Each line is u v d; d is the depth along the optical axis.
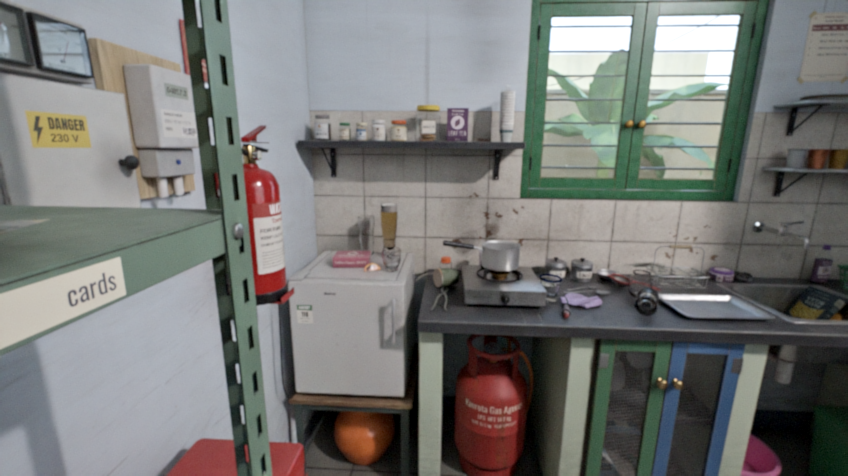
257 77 1.308
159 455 0.893
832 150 1.613
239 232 0.347
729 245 1.813
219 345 1.121
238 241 0.360
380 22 1.692
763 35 1.642
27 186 0.529
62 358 0.663
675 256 1.840
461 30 1.680
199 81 0.343
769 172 1.733
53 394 0.649
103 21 0.727
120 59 0.741
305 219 1.773
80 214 0.330
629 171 1.796
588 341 1.358
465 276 1.567
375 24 1.695
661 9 1.644
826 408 1.661
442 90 1.739
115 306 0.766
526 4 1.643
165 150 0.806
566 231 1.844
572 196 1.836
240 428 0.421
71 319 0.201
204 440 0.916
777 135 1.697
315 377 1.511
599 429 1.408
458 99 1.743
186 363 0.980
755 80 1.680
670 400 1.367
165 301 0.902
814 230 1.776
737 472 1.436
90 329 0.714
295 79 1.626
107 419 0.754
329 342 1.474
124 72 0.745
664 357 1.333
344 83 1.757
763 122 1.689
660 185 1.802
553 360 1.582
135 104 0.757
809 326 1.320
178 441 0.956
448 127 1.648
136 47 0.804
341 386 1.513
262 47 1.338
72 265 0.201
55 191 0.566
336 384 1.512
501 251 1.488
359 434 1.690
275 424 1.503
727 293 1.620
